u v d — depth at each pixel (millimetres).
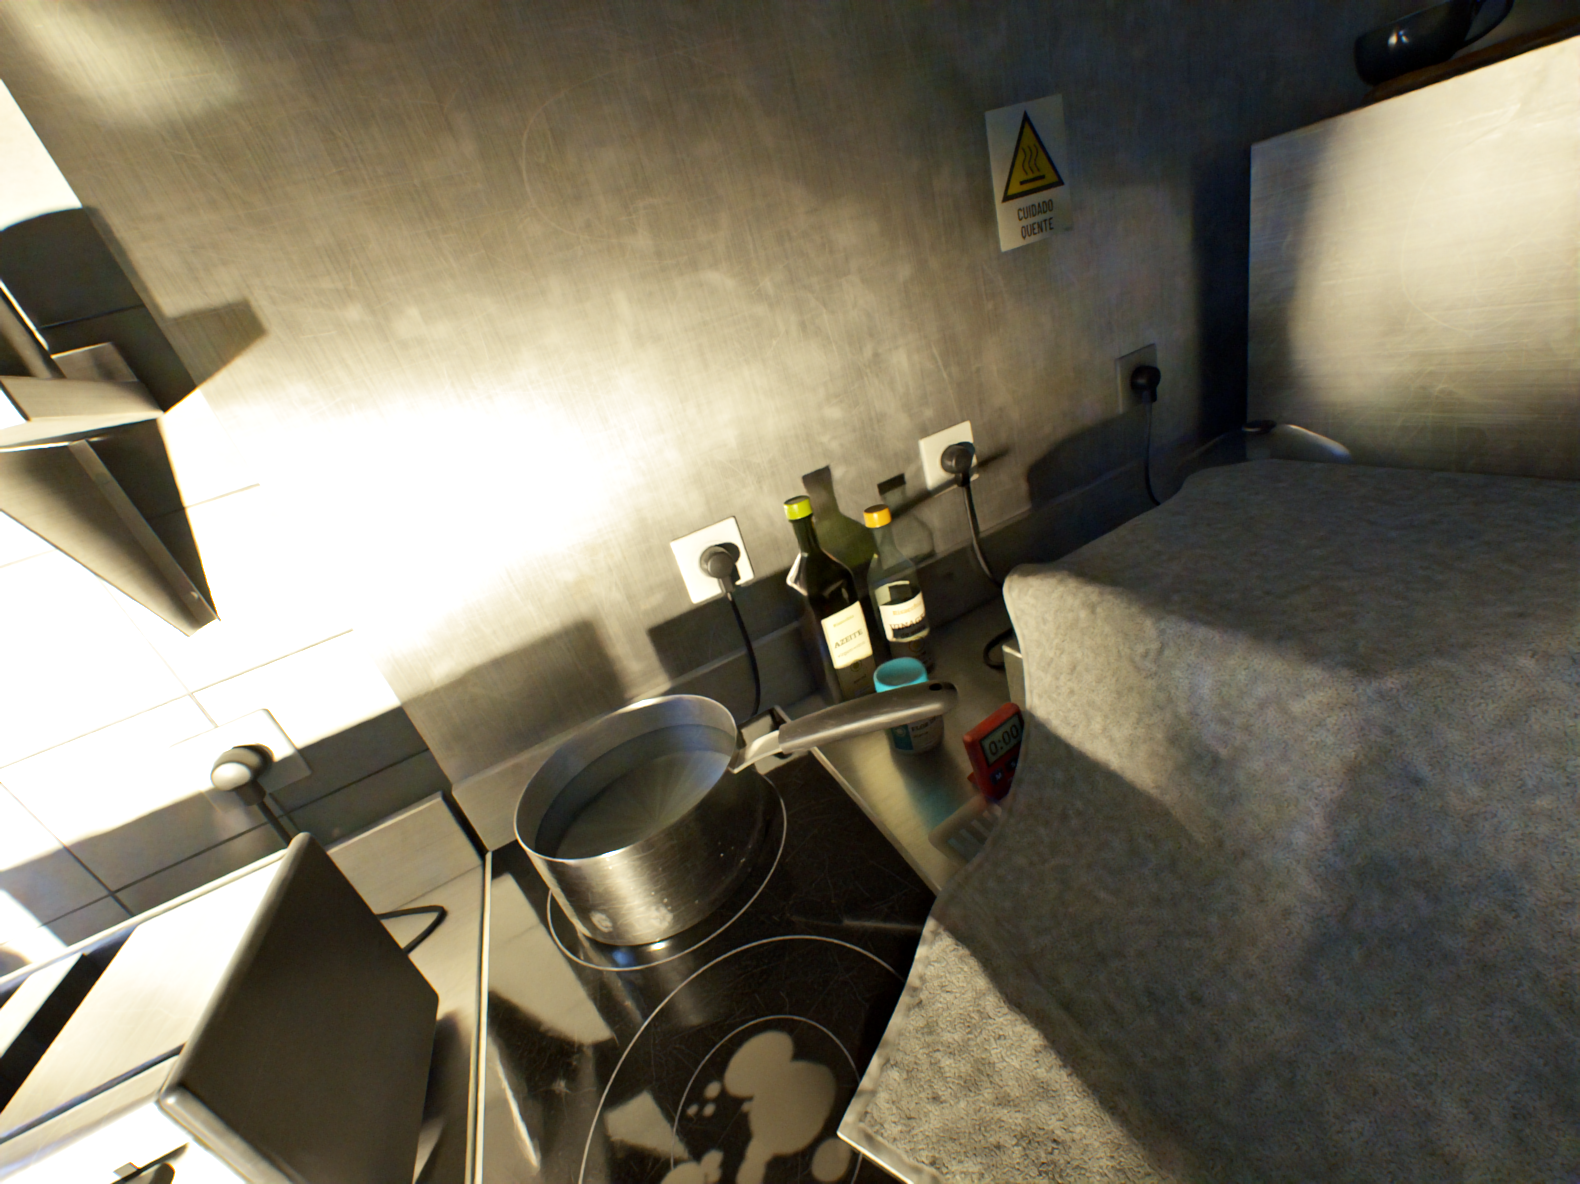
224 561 552
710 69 601
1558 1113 287
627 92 579
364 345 551
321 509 570
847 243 700
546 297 597
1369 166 730
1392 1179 293
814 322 709
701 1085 352
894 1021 349
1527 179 631
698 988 405
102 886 580
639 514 688
